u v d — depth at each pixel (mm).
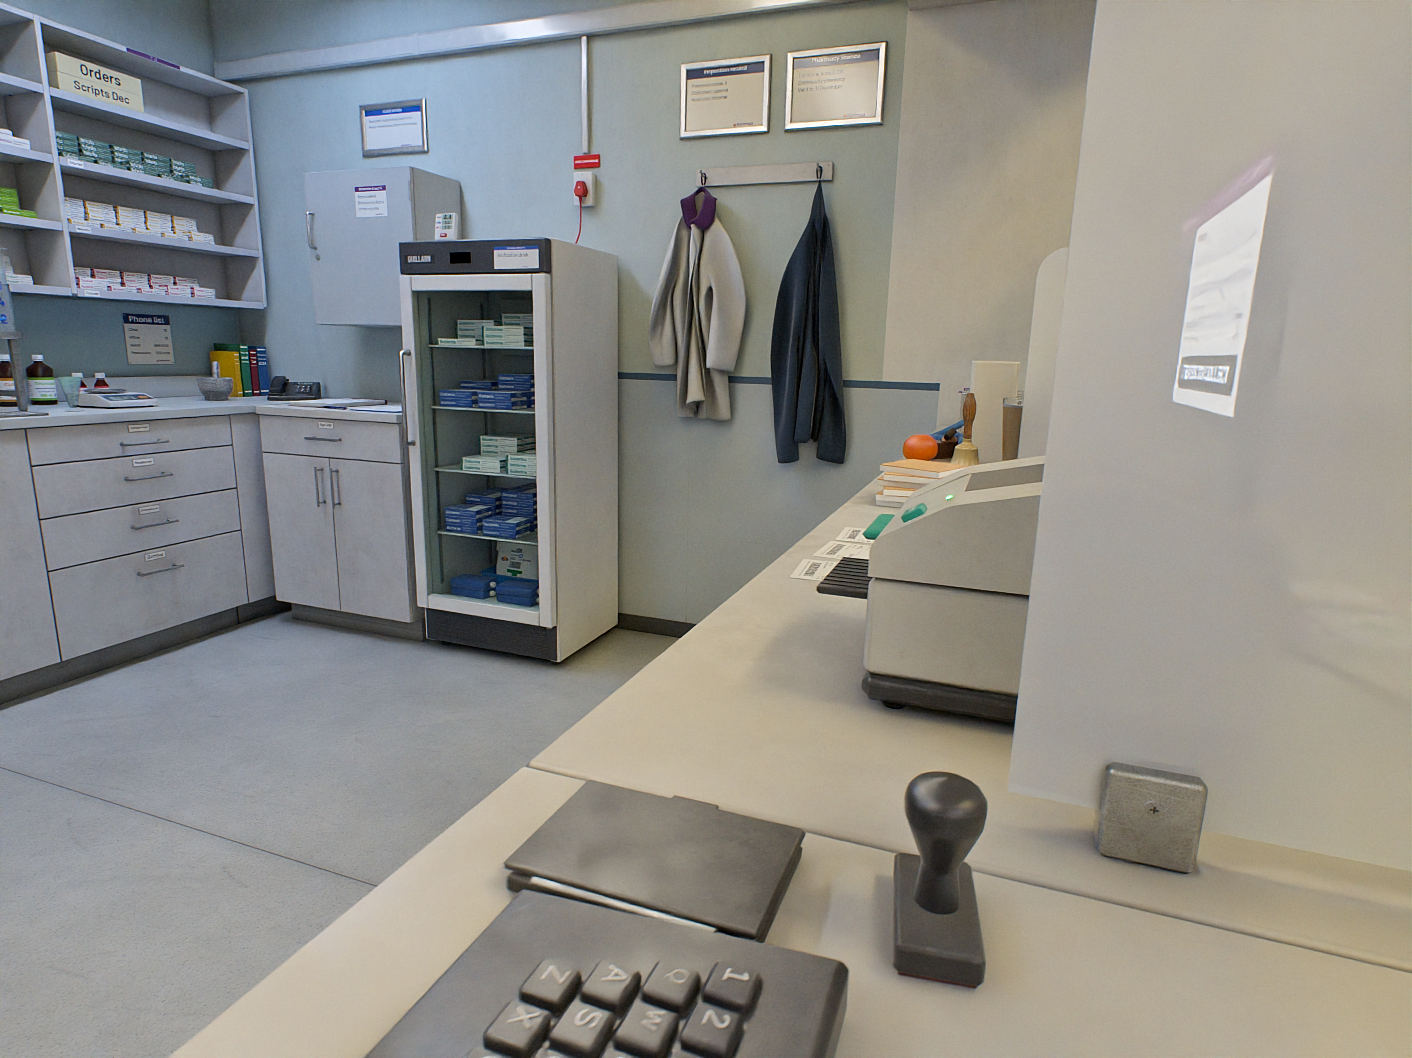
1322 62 293
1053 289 1422
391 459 2964
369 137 3355
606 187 3033
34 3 2925
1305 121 298
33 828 1906
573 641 2996
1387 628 318
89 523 2674
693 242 2850
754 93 2771
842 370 2849
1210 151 310
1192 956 309
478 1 3074
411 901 329
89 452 2653
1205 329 321
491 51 3094
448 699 2659
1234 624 337
